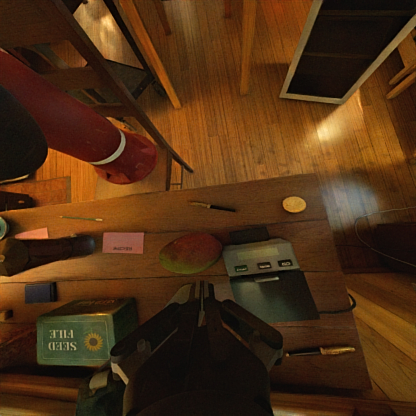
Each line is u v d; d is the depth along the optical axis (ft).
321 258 1.047
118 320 1.022
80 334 1.001
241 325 0.401
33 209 1.496
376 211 3.130
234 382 0.258
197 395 0.193
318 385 0.966
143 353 0.326
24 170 0.395
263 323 0.383
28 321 1.357
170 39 4.486
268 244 0.865
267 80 3.851
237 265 0.864
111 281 1.275
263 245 0.865
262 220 1.139
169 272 1.205
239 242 1.077
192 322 0.374
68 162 4.558
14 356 1.129
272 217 1.130
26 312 1.371
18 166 0.370
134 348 0.330
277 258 0.835
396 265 2.707
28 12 0.944
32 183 4.637
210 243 0.902
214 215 1.201
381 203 3.133
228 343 0.331
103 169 1.216
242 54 2.959
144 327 0.375
